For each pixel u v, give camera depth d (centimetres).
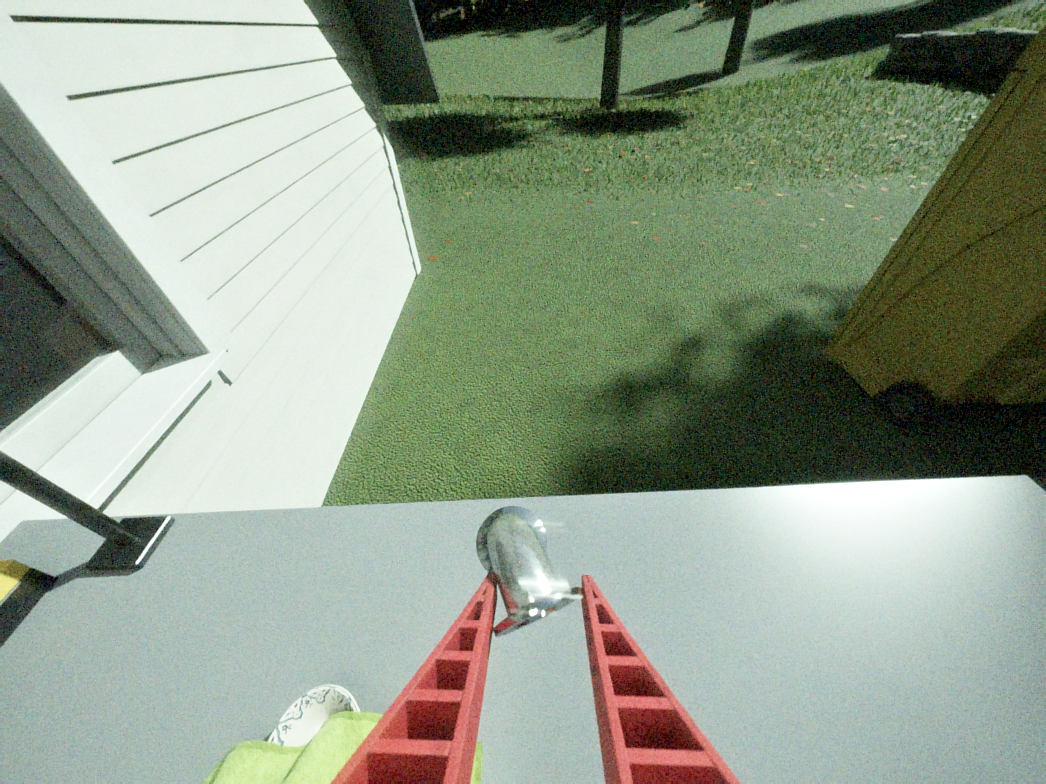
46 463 70.0
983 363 134.8
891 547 42.5
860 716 32.3
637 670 12.2
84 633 38.6
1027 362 137.2
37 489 35.9
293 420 128.5
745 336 215.6
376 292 204.9
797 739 31.4
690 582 40.4
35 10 63.0
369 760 9.6
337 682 35.0
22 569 39.6
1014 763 30.0
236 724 33.1
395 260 236.5
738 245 303.4
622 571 41.4
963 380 141.1
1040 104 115.1
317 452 142.5
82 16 69.8
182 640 37.9
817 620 37.5
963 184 134.8
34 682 35.7
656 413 174.9
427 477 153.2
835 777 29.8
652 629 37.4
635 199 390.7
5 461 33.6
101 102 73.2
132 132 78.4
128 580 42.3
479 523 46.0
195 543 45.2
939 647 35.7
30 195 67.5
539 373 197.6
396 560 43.0
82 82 69.5
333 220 159.9
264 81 120.2
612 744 9.8
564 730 32.2
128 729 33.1
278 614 39.3
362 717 30.7
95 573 42.9
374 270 203.1
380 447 165.1
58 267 72.7
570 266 285.2
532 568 15.7
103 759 31.7
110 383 81.1
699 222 340.8
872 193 383.3
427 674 11.9
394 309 231.9
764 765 30.3
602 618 15.0
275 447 119.1
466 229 344.5
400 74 219.0
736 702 33.2
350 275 175.1
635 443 162.7
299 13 140.4
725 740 31.5
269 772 29.0
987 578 39.9
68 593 41.4
